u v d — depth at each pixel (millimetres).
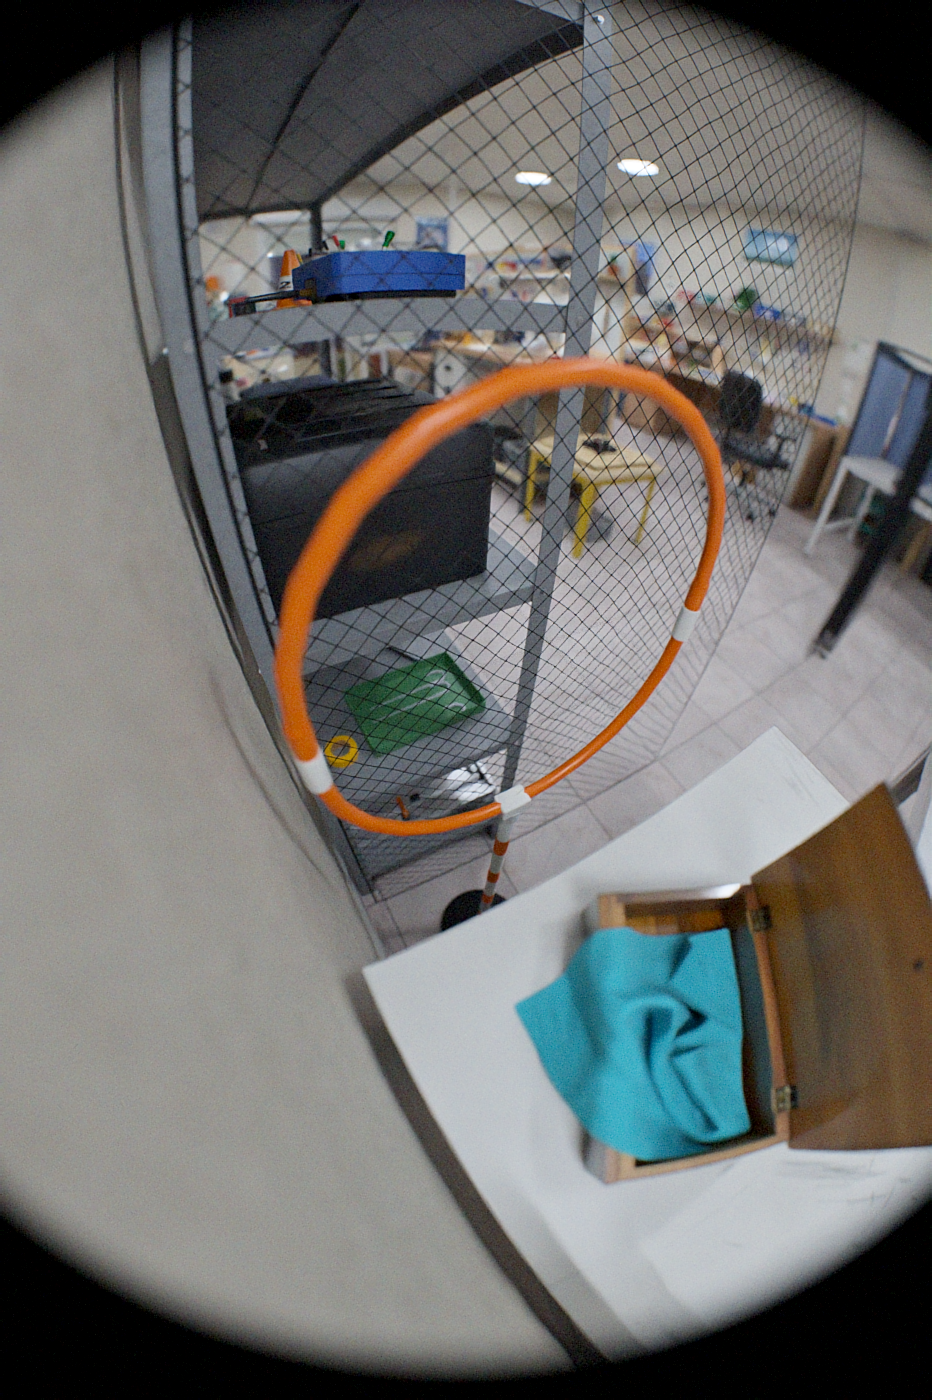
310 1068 127
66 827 64
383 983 272
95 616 110
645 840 351
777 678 1614
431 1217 121
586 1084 197
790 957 216
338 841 812
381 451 198
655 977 259
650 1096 197
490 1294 91
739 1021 225
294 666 249
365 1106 158
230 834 187
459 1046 242
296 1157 73
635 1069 190
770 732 430
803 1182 132
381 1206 91
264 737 483
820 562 2374
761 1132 159
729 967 253
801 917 220
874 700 1525
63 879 57
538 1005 261
